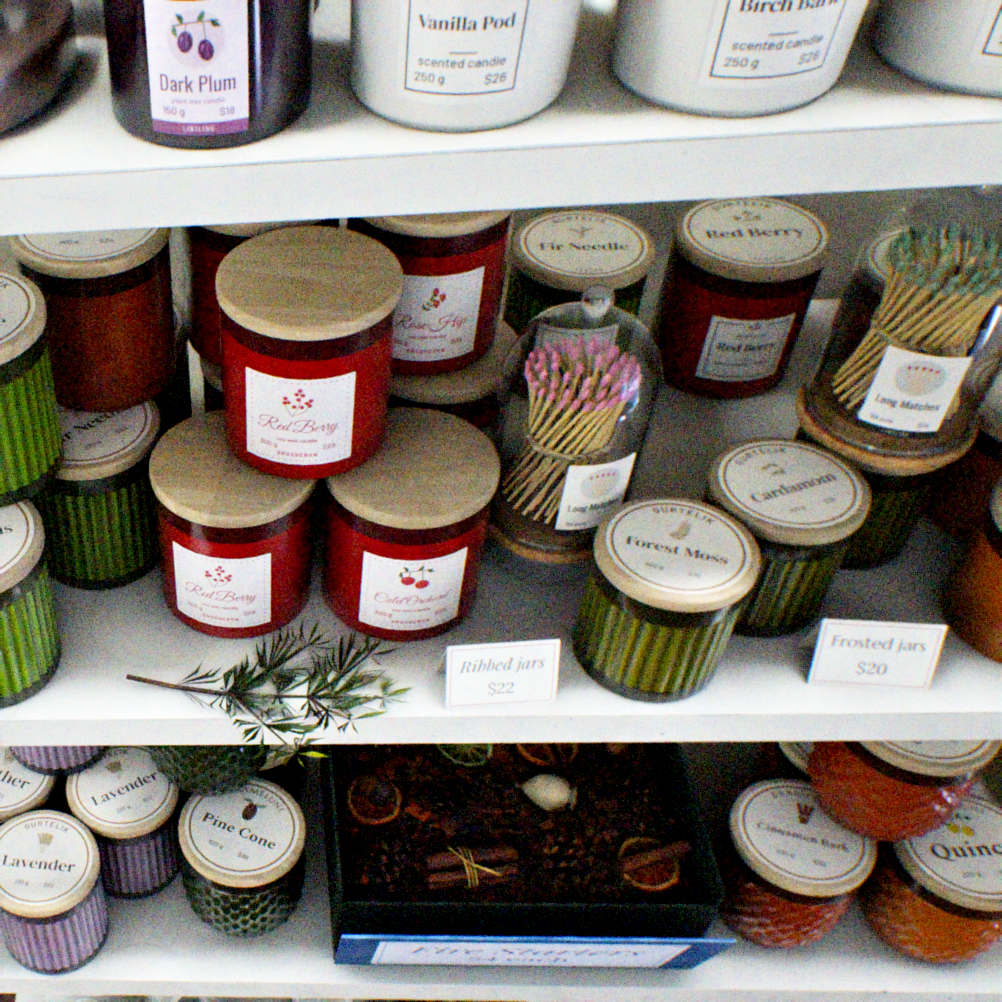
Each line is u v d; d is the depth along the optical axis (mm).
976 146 420
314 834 1006
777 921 867
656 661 641
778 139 423
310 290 613
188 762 881
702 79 421
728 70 416
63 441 704
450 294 673
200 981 931
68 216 460
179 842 976
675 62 423
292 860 882
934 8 416
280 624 716
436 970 919
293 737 693
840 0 399
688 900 883
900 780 791
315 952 938
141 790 933
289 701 688
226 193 449
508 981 908
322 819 1015
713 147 426
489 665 662
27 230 465
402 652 704
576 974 907
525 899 882
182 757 877
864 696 655
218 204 453
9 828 921
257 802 917
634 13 429
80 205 456
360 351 610
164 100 437
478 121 434
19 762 958
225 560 675
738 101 423
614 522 645
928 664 647
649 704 664
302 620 720
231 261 637
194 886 918
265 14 417
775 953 904
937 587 700
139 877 958
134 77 440
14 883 890
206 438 695
